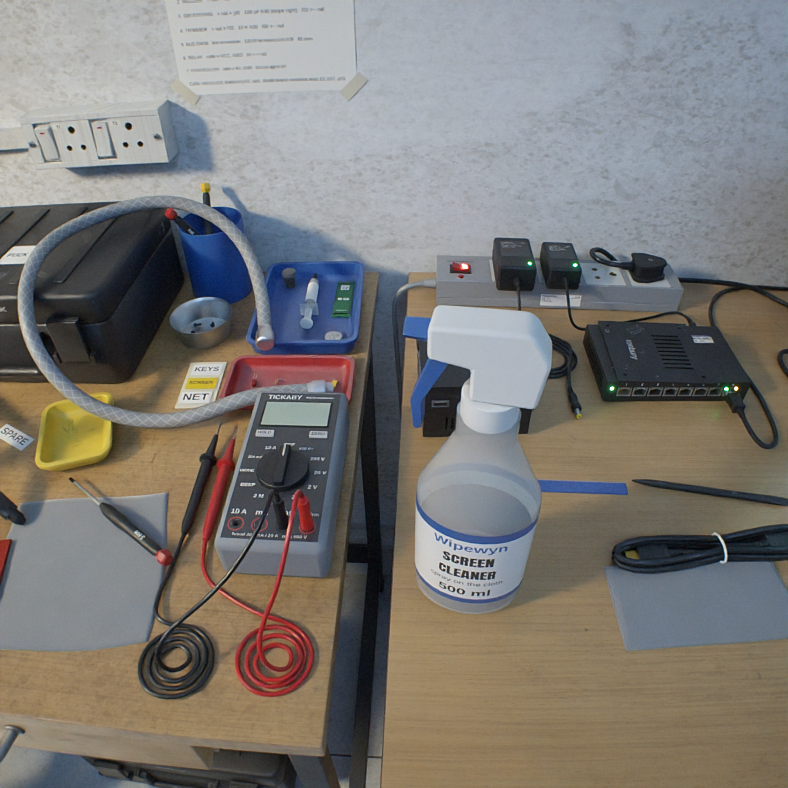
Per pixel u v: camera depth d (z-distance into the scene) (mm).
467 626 458
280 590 482
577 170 740
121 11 632
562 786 371
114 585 483
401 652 444
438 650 444
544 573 491
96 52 661
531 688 421
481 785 373
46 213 732
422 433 610
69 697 413
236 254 747
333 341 679
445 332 319
